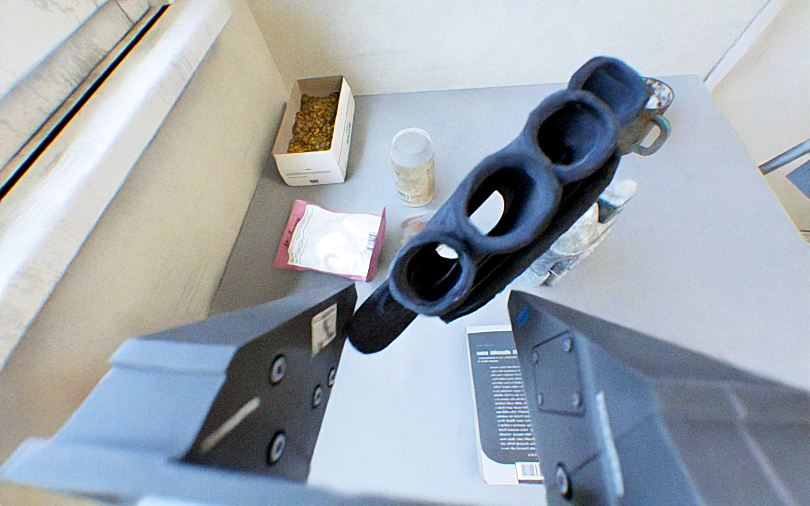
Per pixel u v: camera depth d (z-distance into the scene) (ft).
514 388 1.141
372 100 2.229
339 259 1.449
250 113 1.930
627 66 0.322
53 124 0.992
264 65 2.078
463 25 1.910
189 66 1.193
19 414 0.877
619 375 0.187
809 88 2.280
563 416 0.263
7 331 0.696
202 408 0.173
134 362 0.191
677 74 2.080
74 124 0.978
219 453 0.183
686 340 1.237
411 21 1.911
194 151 1.493
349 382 1.310
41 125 0.987
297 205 1.669
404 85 2.291
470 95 2.128
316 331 0.325
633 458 0.174
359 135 2.062
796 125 2.554
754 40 1.853
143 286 1.242
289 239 1.606
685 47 1.931
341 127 1.853
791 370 1.147
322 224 1.586
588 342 0.225
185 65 1.174
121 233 1.154
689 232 1.457
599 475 0.207
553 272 1.271
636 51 1.971
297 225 1.608
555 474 0.275
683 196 1.553
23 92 0.942
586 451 0.223
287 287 1.567
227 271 1.657
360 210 1.752
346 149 1.914
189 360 0.189
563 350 0.267
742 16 1.768
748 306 1.271
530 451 1.043
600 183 0.416
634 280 1.378
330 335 0.371
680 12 1.772
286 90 2.377
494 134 1.919
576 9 1.794
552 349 0.291
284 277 1.597
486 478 1.018
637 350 0.209
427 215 1.681
